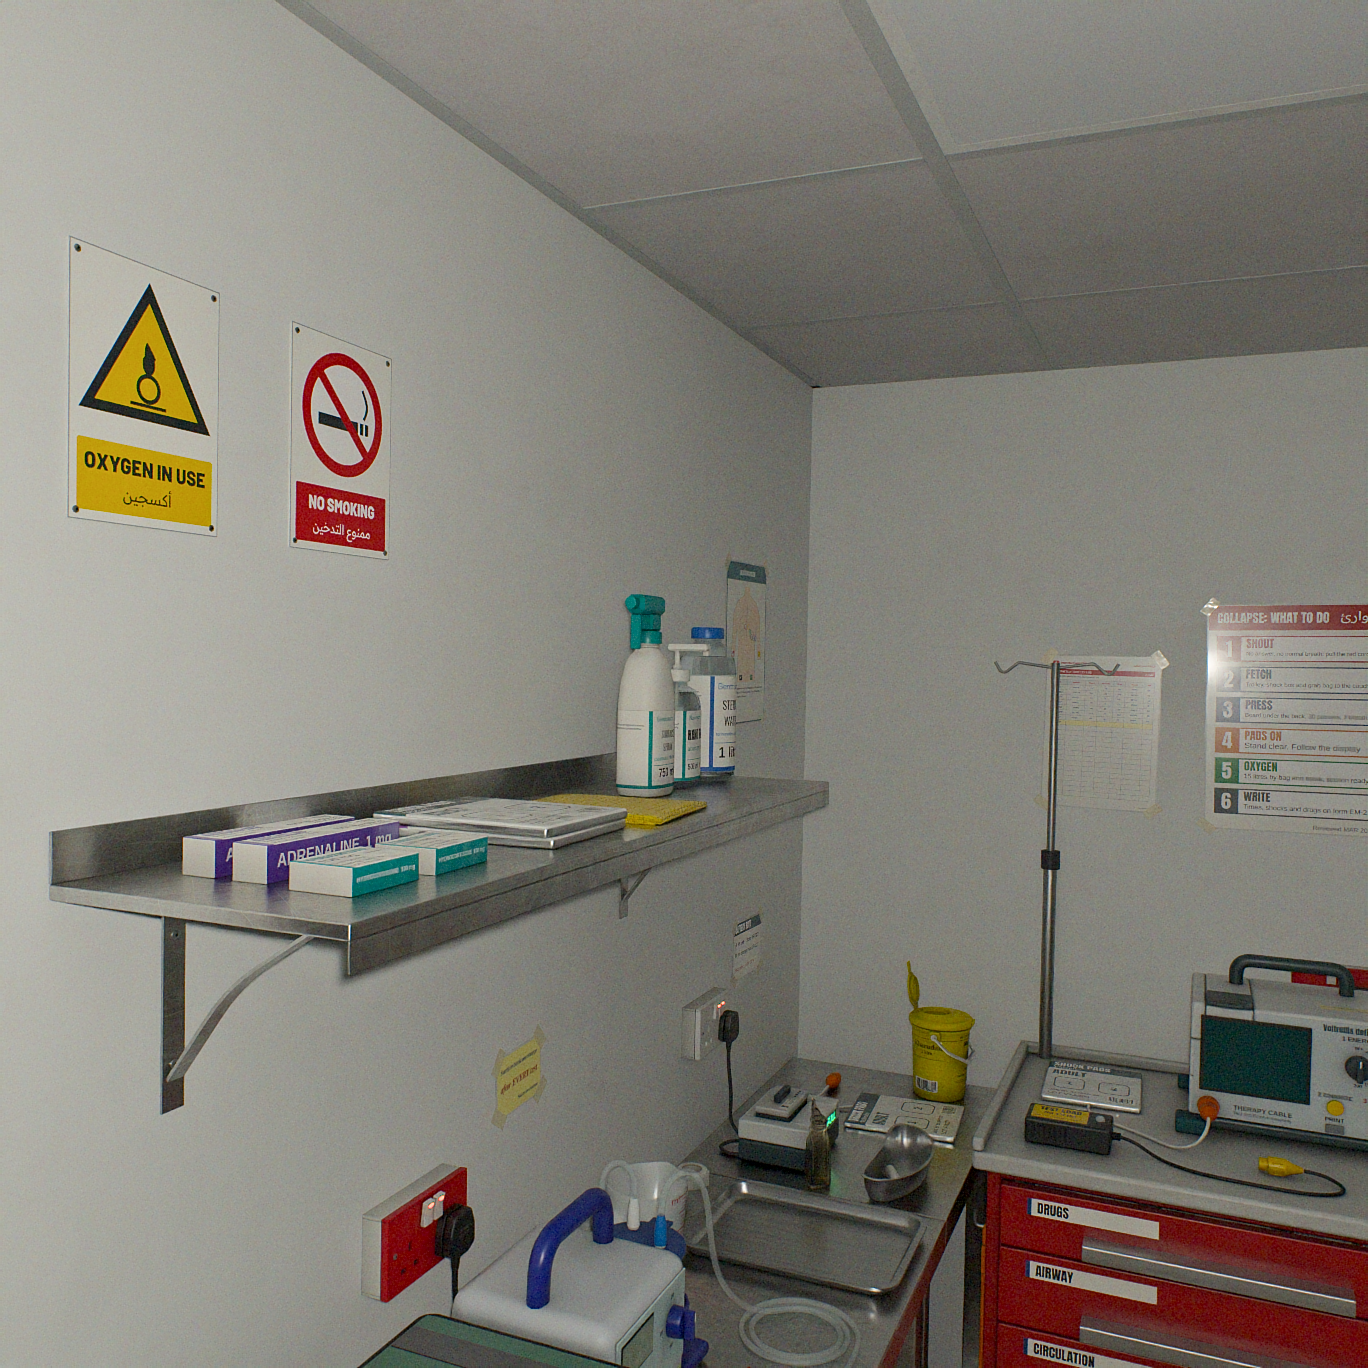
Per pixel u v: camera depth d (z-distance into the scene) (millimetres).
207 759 1043
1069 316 2034
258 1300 1119
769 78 1224
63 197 898
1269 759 2251
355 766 1226
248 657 1085
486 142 1385
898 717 2531
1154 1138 1943
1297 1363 1722
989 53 1164
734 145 1385
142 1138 990
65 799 914
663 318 1881
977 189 1499
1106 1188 1813
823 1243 1756
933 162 1417
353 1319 1248
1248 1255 1746
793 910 2572
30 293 875
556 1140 1637
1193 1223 1775
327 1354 1212
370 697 1245
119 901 869
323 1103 1195
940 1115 2237
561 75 1227
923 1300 1868
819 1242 1758
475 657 1423
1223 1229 1759
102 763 944
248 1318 1108
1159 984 2334
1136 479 2337
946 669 2489
